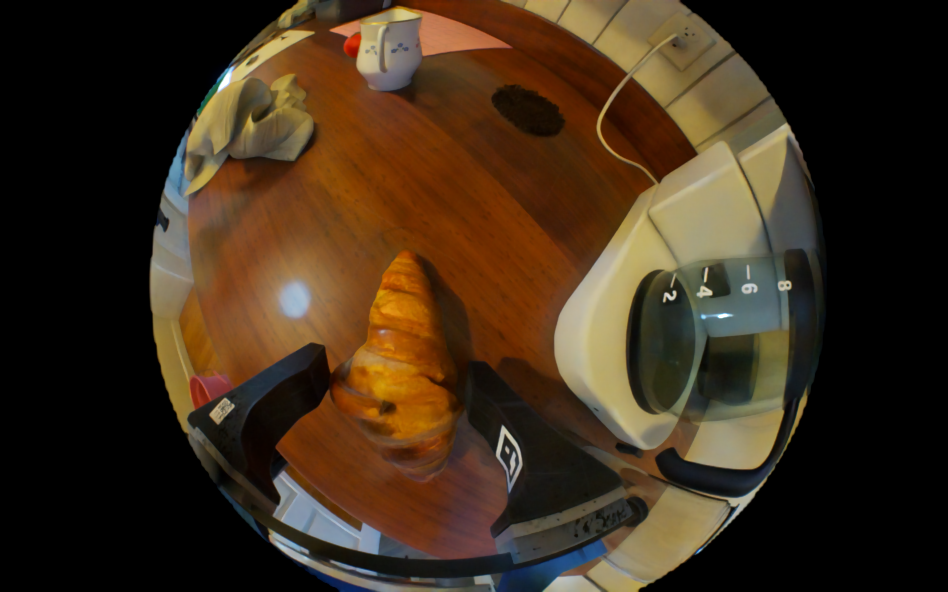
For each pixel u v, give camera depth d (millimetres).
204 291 81
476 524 114
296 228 123
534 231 180
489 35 259
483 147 184
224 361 82
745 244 98
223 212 97
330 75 152
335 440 104
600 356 124
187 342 423
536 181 193
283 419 54
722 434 176
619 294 139
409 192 155
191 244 75
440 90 188
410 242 148
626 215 226
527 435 66
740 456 107
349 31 175
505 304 160
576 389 139
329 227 132
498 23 230
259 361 97
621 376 127
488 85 211
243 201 107
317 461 94
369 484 103
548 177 199
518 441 64
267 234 114
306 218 127
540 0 154
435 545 98
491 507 122
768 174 51
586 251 193
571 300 157
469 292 154
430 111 177
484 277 159
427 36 211
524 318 162
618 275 142
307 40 149
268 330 104
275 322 108
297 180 128
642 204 191
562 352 142
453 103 188
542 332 164
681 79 139
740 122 106
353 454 106
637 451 128
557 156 211
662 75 158
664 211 152
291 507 307
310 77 143
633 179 253
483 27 251
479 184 174
